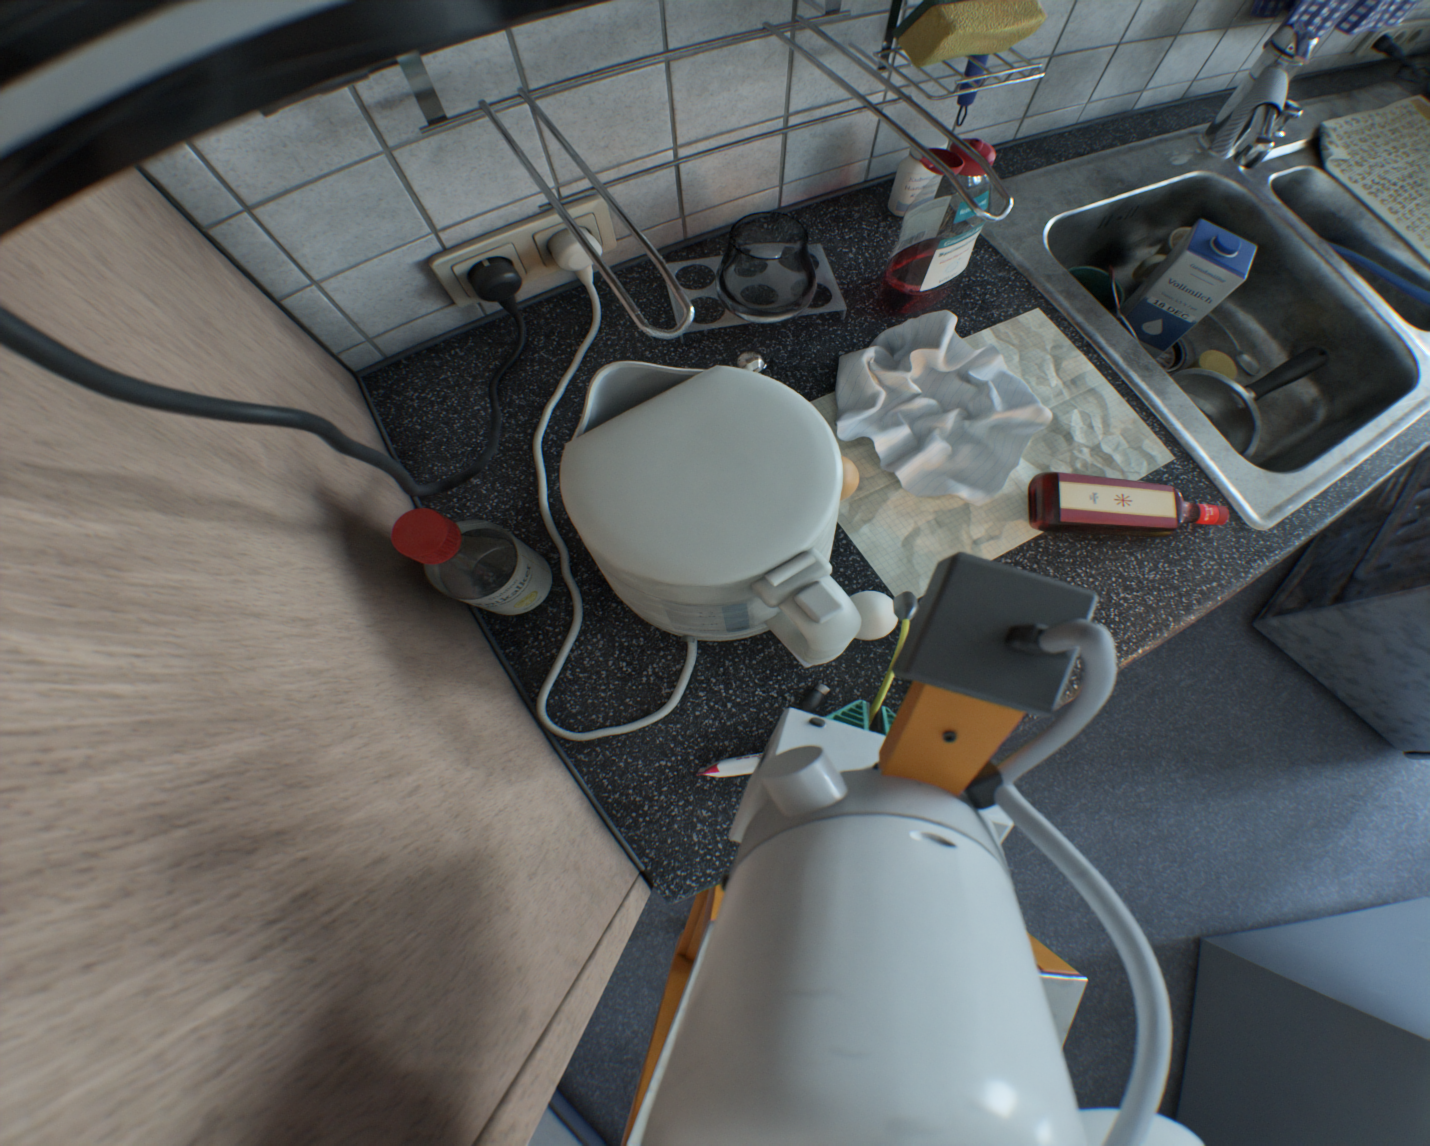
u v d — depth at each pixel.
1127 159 0.782
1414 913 1.151
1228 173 0.789
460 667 0.446
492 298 0.580
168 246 0.334
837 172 0.700
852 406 0.627
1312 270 0.769
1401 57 0.849
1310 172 0.831
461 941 0.223
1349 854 1.326
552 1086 0.195
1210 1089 1.007
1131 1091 0.108
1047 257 0.713
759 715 0.538
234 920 0.137
